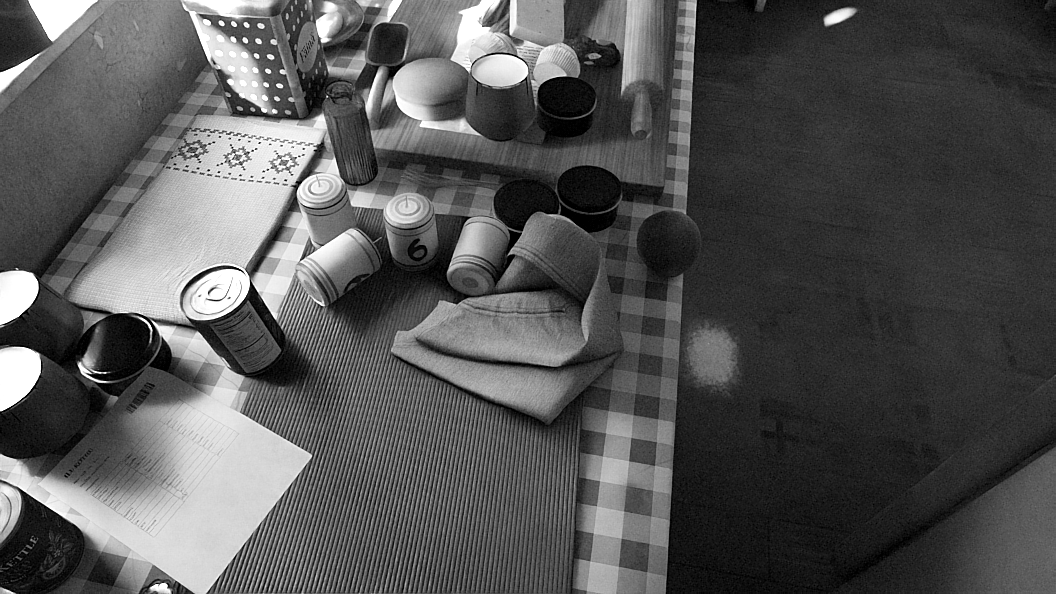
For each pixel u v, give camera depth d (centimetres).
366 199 85.0
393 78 96.8
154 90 97.0
